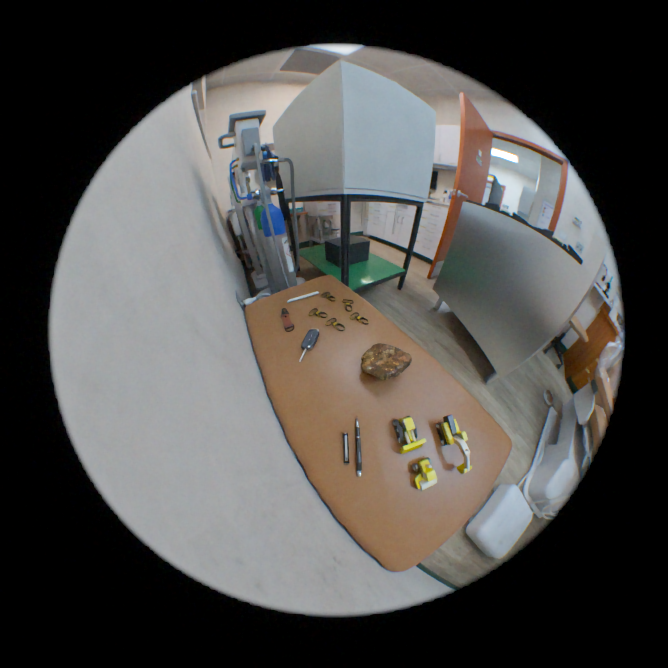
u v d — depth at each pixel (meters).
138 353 0.055
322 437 0.266
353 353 0.394
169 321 0.106
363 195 0.598
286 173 0.818
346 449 0.239
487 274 0.615
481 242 0.590
